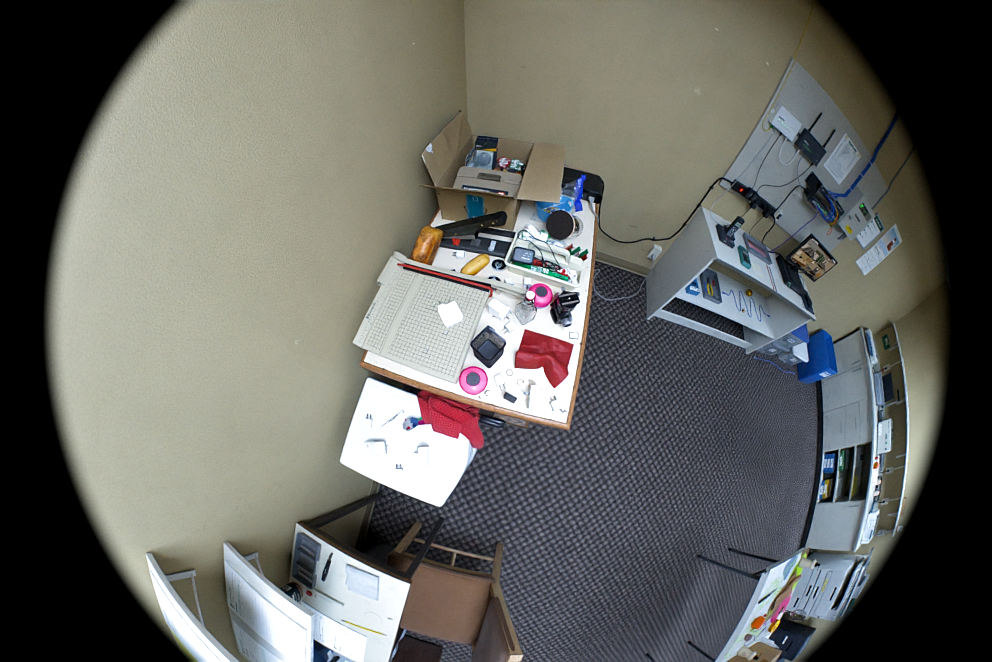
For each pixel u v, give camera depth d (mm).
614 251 1780
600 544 1126
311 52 243
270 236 393
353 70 379
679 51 495
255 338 412
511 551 1121
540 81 875
